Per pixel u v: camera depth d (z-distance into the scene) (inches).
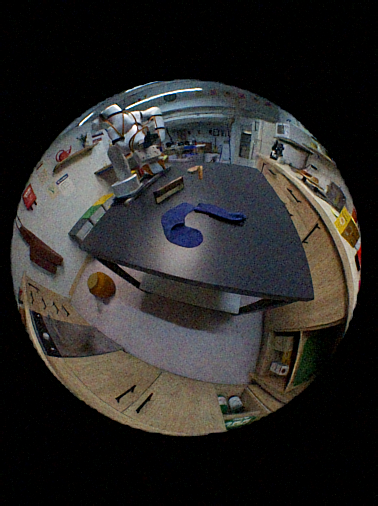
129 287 44.15
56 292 33.10
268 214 13.59
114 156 12.79
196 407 8.93
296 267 8.85
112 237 14.31
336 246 7.42
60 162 16.08
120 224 15.70
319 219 11.59
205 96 31.27
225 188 18.31
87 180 40.32
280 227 12.05
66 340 12.20
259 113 31.98
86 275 49.95
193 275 10.04
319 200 10.86
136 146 11.35
